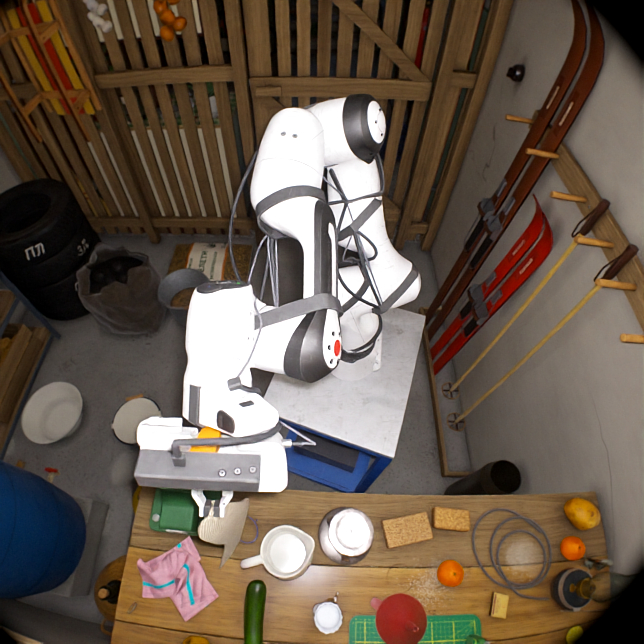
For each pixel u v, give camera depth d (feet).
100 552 5.080
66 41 4.861
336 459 4.846
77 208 6.422
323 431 3.204
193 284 7.388
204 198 7.761
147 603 2.547
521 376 4.419
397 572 2.655
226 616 2.509
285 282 7.933
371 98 1.930
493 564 2.633
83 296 6.289
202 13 4.917
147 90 5.897
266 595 2.590
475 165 5.931
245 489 1.210
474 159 5.968
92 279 6.592
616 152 2.838
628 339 2.307
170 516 2.703
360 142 1.959
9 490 3.441
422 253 8.342
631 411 2.654
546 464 3.757
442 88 5.443
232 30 4.950
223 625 2.474
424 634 2.396
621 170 2.796
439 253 7.718
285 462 1.585
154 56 5.434
